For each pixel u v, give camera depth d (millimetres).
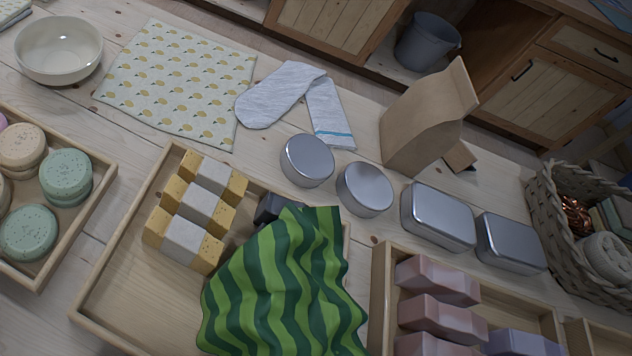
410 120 510
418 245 447
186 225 355
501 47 1600
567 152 1787
